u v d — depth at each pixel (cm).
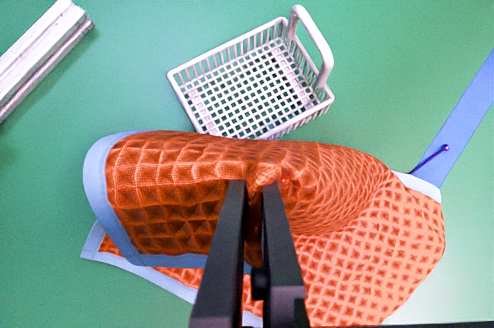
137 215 13.9
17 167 26.5
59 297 25.1
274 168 12.4
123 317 25.2
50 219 26.0
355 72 30.0
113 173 13.6
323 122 29.0
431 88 30.2
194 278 25.6
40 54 26.2
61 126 27.3
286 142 18.8
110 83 28.2
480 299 27.3
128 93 28.2
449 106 30.1
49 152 26.9
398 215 25.9
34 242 25.6
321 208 16.3
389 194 25.9
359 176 20.7
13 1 28.9
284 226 8.1
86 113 27.6
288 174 13.3
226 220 8.4
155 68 28.7
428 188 27.8
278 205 9.7
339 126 29.0
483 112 30.2
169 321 25.3
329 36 30.4
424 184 27.9
